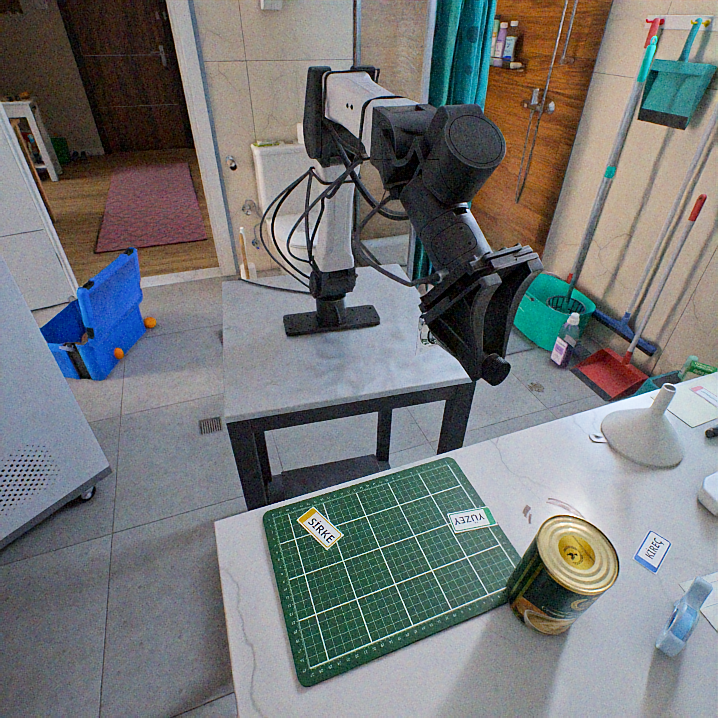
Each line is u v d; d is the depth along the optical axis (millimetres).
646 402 817
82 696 1167
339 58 2531
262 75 2449
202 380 2170
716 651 497
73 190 4406
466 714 449
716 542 600
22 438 1306
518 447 727
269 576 556
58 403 1357
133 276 2234
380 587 544
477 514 624
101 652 1248
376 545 586
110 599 1360
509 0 2555
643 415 713
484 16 1853
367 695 460
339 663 480
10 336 1185
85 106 5185
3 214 2332
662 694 464
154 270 3078
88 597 1364
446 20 1827
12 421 1266
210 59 2329
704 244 1837
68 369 2139
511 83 2676
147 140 5586
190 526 1556
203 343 2411
